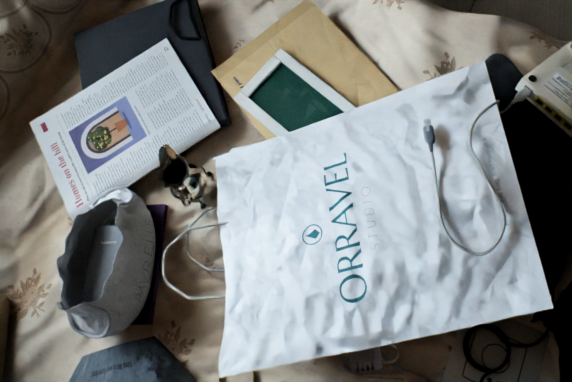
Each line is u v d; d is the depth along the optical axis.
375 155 0.763
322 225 0.761
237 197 0.828
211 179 0.966
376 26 0.996
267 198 0.804
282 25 1.031
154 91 1.018
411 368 0.779
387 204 0.733
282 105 0.965
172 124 0.986
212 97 1.003
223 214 0.831
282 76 0.985
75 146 0.998
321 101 0.958
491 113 0.746
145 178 0.990
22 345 0.894
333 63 0.989
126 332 0.873
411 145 0.756
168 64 1.036
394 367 0.778
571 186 0.772
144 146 0.977
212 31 1.111
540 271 0.671
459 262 0.693
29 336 0.899
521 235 0.687
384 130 0.778
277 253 0.766
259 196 0.812
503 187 0.704
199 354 0.839
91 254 0.870
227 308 0.763
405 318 0.688
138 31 1.086
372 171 0.754
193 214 0.942
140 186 0.985
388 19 0.984
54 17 1.090
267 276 0.761
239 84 1.000
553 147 0.836
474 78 0.766
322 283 0.722
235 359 0.728
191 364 0.834
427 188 0.722
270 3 1.117
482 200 0.701
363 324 0.694
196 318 0.863
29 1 1.060
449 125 0.752
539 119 0.856
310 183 0.781
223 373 0.724
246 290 0.763
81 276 0.905
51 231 0.977
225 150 0.986
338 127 0.799
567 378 0.695
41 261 0.955
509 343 0.760
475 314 0.671
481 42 0.924
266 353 0.723
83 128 1.011
